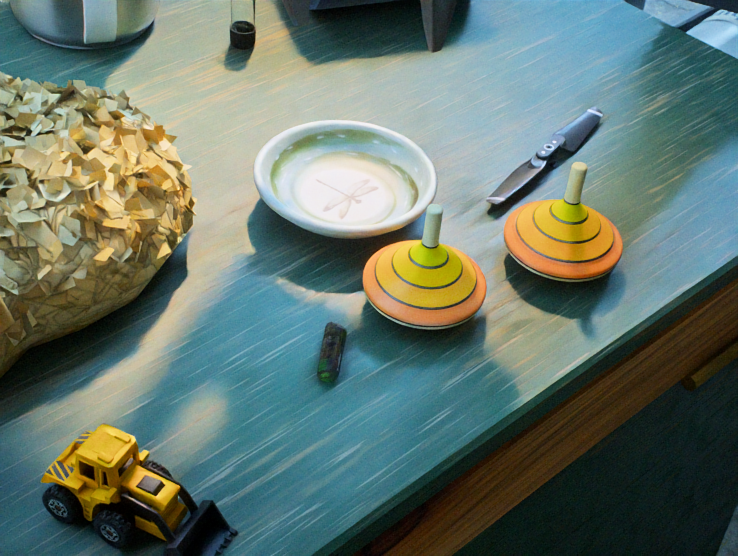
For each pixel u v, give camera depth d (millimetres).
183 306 583
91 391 538
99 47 747
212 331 572
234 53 758
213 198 648
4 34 752
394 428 535
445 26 599
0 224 528
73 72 727
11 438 516
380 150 667
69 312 545
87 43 731
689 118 740
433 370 564
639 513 778
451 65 766
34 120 600
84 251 542
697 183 690
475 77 758
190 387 544
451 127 715
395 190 650
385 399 548
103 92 642
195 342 566
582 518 703
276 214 642
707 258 640
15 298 525
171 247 585
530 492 610
